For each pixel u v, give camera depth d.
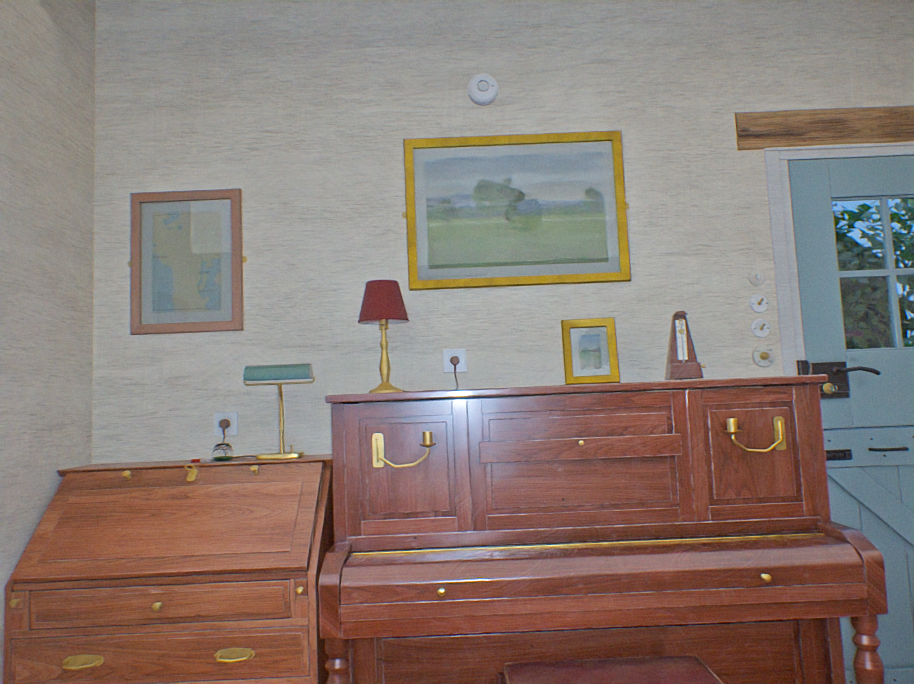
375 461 2.046
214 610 1.892
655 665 1.787
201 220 2.506
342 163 2.533
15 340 2.033
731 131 2.547
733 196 2.524
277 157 2.535
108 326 2.475
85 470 2.186
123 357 2.465
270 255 2.500
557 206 2.512
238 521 2.016
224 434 2.410
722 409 2.074
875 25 2.586
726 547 1.868
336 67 2.568
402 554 1.950
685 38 2.581
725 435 2.061
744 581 1.791
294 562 1.908
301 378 2.402
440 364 2.464
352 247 2.504
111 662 1.878
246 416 2.446
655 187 2.526
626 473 2.050
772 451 2.056
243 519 2.021
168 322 2.470
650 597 1.789
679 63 2.571
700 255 2.503
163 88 2.559
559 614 1.788
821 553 1.823
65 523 2.028
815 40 2.581
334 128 2.546
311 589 1.900
